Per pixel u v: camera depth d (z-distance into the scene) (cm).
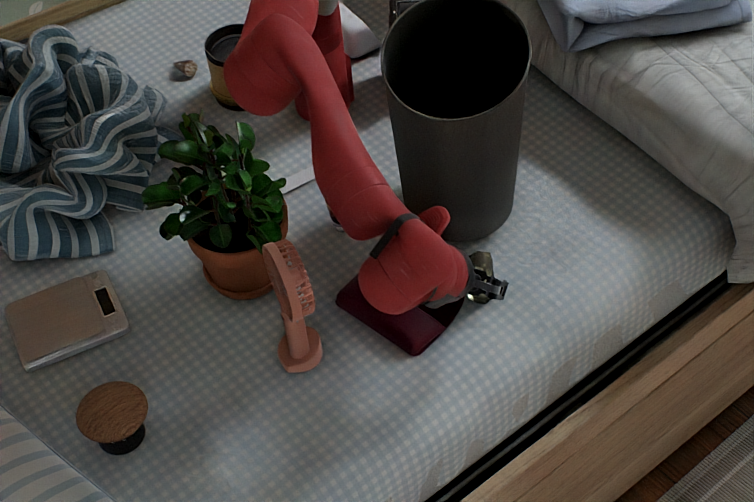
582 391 179.0
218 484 151.5
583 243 174.4
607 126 190.6
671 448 207.0
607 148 187.3
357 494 152.9
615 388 175.9
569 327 167.2
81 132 177.7
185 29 214.7
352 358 163.7
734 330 191.8
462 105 179.5
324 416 157.8
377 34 210.1
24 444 147.1
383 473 154.5
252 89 137.4
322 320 168.4
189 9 218.6
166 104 193.1
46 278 177.2
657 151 178.4
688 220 177.1
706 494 203.7
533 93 197.0
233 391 161.2
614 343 177.1
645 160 185.0
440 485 165.7
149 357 166.0
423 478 160.5
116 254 179.4
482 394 161.2
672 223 176.5
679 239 175.7
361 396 159.4
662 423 195.7
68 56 192.2
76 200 177.2
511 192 173.9
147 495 151.5
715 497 203.3
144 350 167.0
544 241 175.2
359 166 130.1
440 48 172.9
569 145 188.4
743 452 208.7
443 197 166.3
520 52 164.1
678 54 182.1
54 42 192.4
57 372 165.5
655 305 178.8
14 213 173.9
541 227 177.1
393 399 158.9
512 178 171.0
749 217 166.4
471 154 157.5
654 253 173.9
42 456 146.6
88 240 180.5
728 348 195.2
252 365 164.0
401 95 171.9
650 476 207.7
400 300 126.0
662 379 183.1
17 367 166.5
